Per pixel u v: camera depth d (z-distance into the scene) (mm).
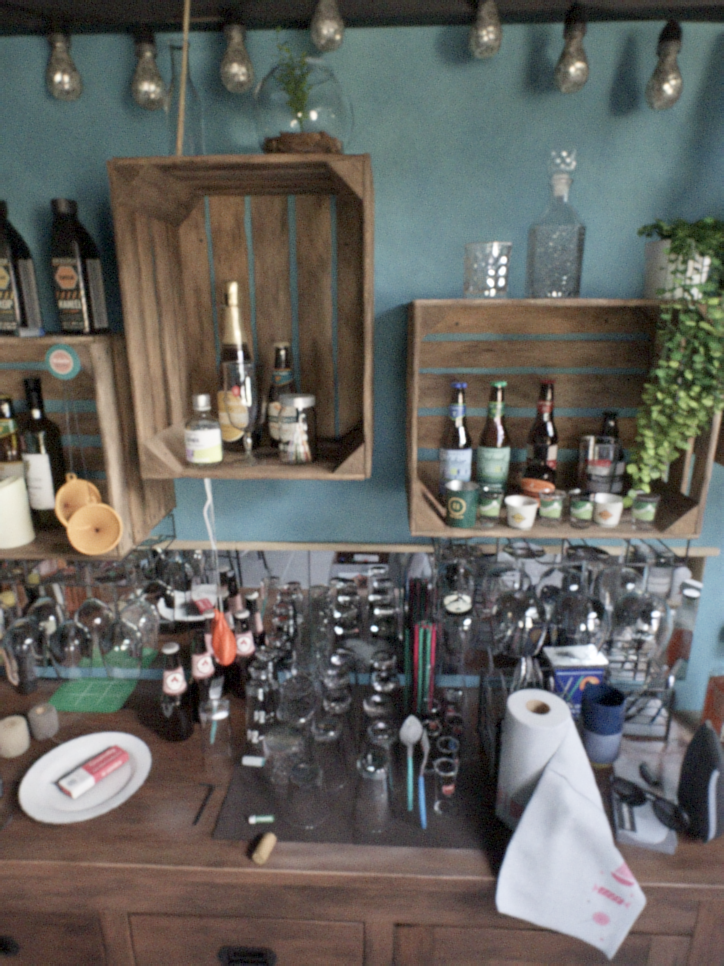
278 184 1077
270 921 1059
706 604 1402
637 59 1103
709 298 902
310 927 1059
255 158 907
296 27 1101
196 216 1204
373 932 1055
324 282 1229
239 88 1062
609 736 1186
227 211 1199
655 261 955
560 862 973
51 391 1319
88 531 1081
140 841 1055
